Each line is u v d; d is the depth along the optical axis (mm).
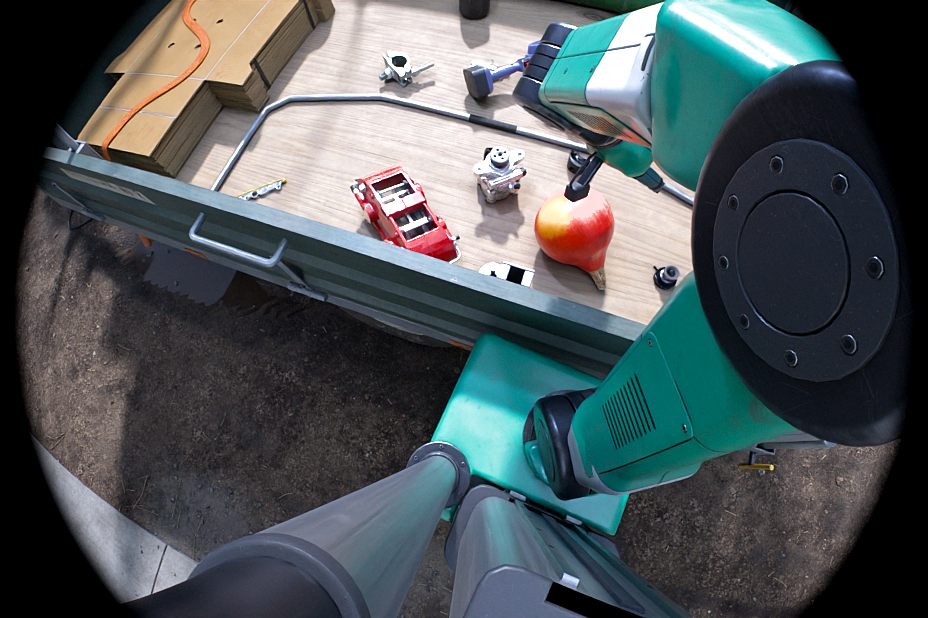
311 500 1195
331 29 1081
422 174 910
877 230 65
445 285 517
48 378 1324
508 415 559
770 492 1166
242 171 928
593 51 219
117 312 1402
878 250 66
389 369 1320
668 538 1138
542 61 305
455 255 788
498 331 638
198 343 1358
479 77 896
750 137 97
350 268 638
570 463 388
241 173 926
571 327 502
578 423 328
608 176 899
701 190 122
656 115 155
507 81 995
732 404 138
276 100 998
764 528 1132
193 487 1207
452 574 1126
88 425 1270
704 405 157
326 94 978
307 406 1287
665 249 840
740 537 1127
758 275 102
